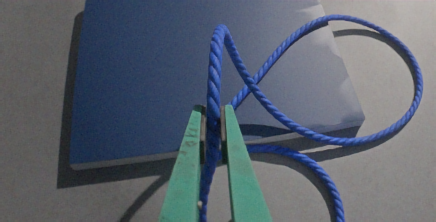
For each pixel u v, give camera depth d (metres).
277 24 0.319
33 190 0.181
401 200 0.259
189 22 0.290
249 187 0.106
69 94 0.227
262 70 0.277
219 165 0.235
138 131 0.220
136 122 0.223
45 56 0.237
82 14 0.272
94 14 0.264
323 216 0.234
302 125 0.264
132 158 0.210
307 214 0.232
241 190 0.104
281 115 0.252
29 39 0.241
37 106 0.213
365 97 0.311
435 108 0.326
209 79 0.155
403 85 0.333
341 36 0.349
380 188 0.261
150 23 0.277
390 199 0.257
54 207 0.180
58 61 0.239
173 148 0.221
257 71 0.276
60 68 0.236
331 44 0.323
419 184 0.272
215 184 0.226
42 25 0.252
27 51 0.234
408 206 0.257
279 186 0.239
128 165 0.213
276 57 0.290
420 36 0.383
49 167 0.193
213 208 0.215
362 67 0.332
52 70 0.233
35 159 0.192
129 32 0.265
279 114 0.252
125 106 0.227
